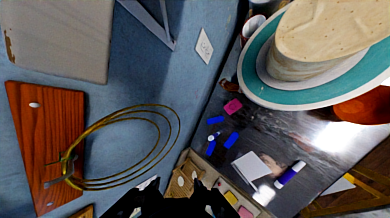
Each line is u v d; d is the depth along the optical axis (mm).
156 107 295
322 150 313
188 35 265
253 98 290
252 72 288
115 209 83
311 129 325
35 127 130
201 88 459
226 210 94
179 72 302
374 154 726
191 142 635
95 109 180
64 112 144
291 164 357
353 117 268
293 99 239
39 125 132
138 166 359
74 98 146
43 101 126
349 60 189
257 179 422
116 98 199
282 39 176
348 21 136
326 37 147
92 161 220
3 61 101
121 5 146
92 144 204
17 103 112
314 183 325
